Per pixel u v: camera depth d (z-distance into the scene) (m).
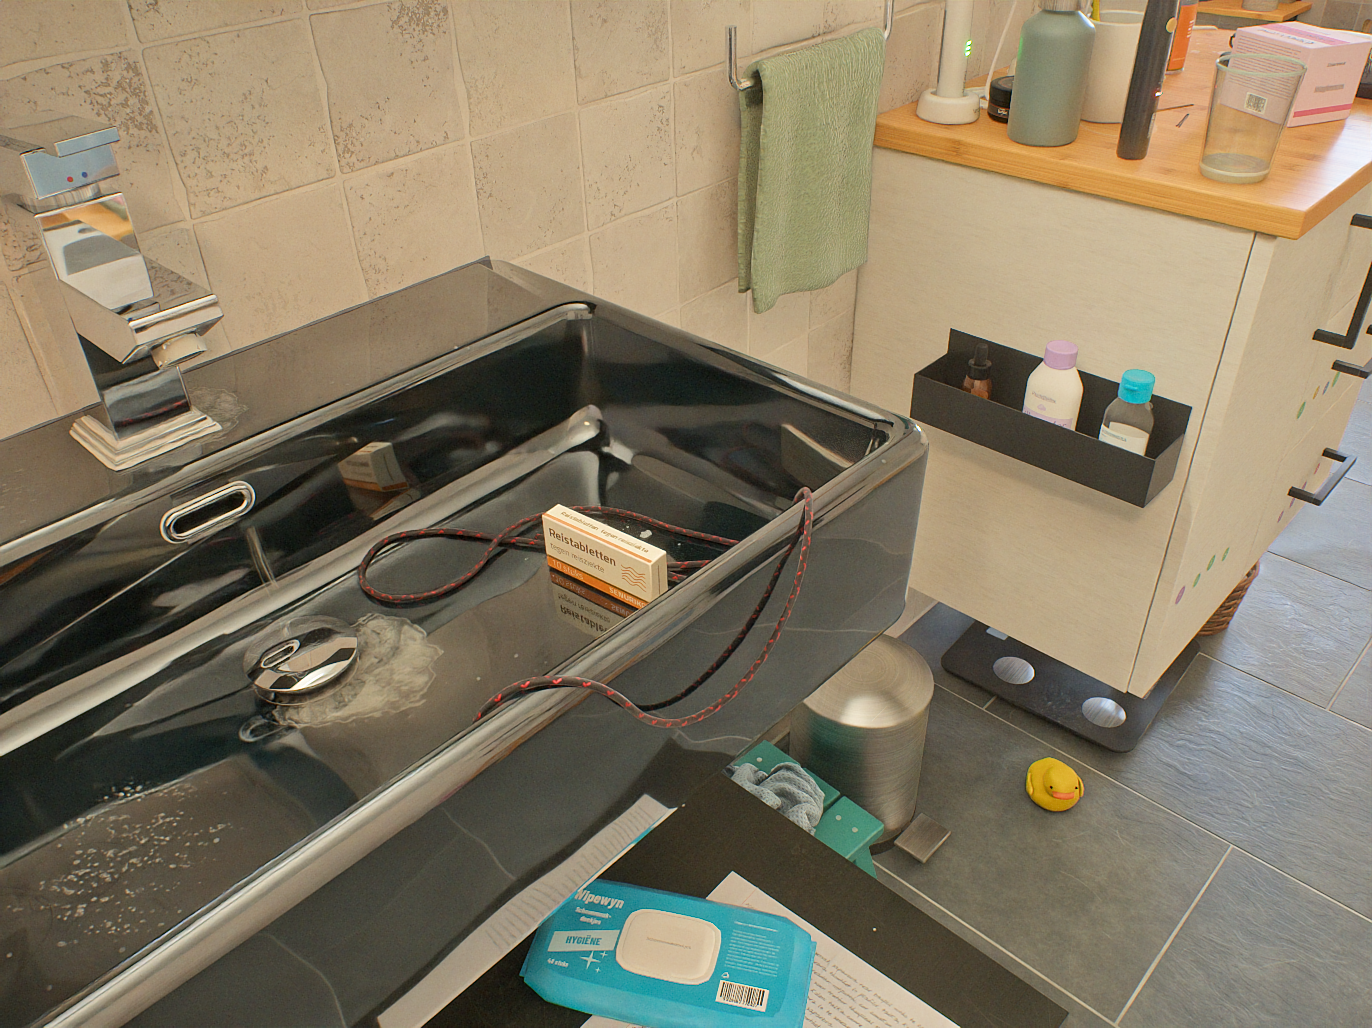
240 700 0.629
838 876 0.869
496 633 0.669
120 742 0.603
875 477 0.613
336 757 0.590
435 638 0.667
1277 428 1.242
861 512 0.613
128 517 0.615
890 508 0.638
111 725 0.612
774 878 0.869
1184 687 1.659
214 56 0.669
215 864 0.535
